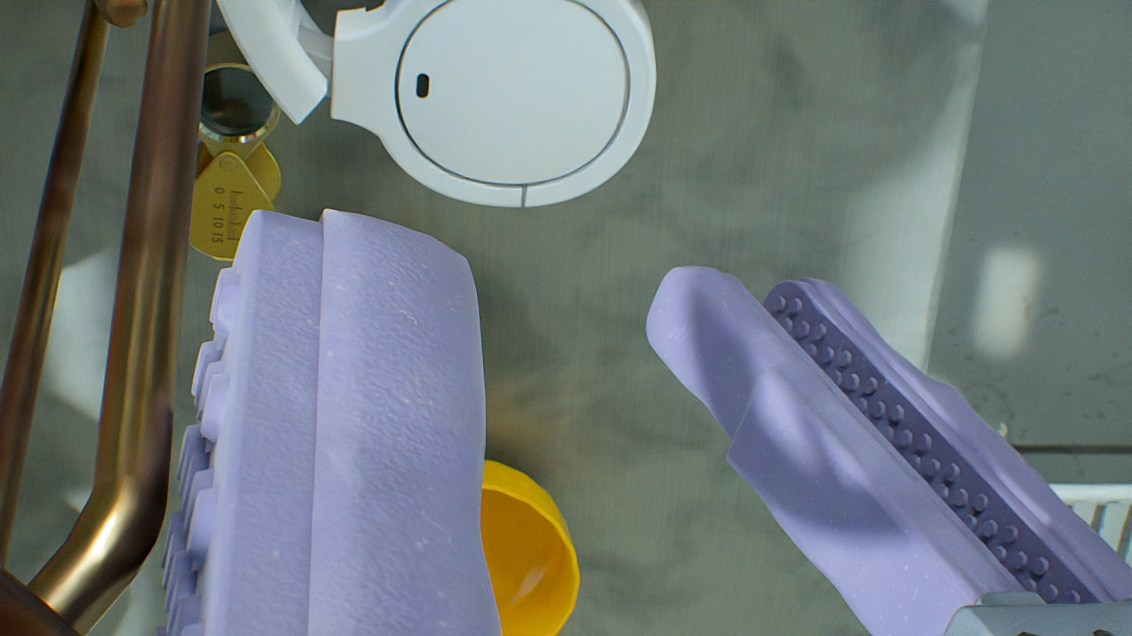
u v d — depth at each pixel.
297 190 0.592
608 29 0.534
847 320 0.387
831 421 0.347
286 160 0.586
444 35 0.532
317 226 0.101
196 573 0.087
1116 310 1.780
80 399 0.635
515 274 0.612
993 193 1.704
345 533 0.080
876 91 0.579
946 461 0.359
